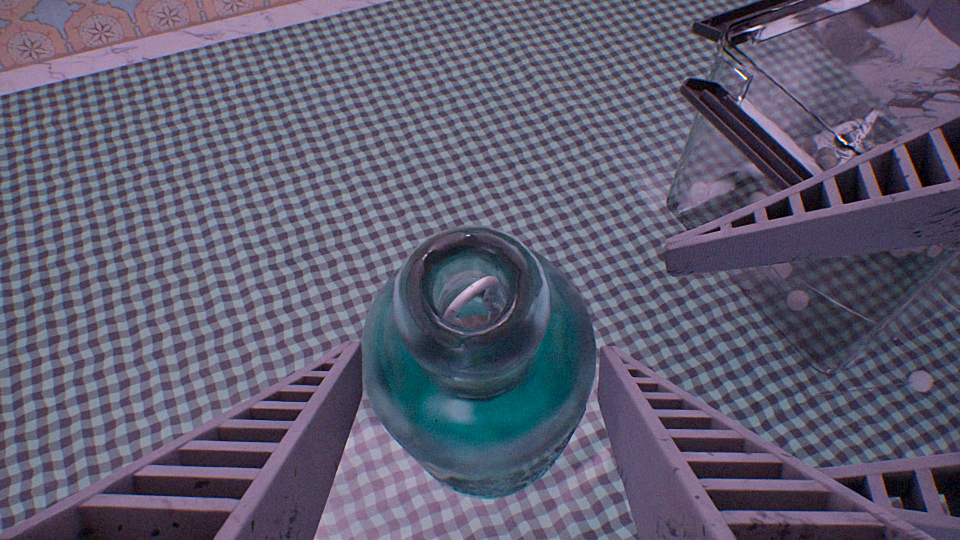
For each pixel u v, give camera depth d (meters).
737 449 0.126
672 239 0.214
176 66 0.753
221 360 0.556
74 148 0.681
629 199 0.662
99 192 0.650
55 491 0.493
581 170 0.684
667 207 0.660
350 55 0.772
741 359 0.570
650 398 0.145
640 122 0.727
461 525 0.490
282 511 0.112
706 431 0.128
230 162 0.675
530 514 0.496
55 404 0.530
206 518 0.098
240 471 0.110
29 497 0.489
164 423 0.524
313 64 0.762
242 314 0.580
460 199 0.659
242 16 0.808
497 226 0.642
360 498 0.498
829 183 0.203
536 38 0.798
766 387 0.556
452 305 0.148
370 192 0.660
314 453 0.133
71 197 0.646
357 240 0.628
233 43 0.777
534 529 0.490
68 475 0.499
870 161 0.202
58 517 0.096
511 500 0.501
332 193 0.658
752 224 0.206
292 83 0.743
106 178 0.660
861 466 0.163
